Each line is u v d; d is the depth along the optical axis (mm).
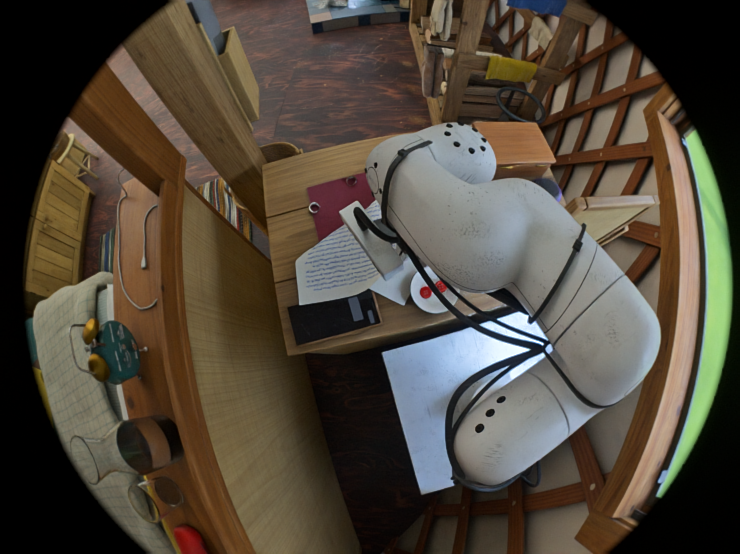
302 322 544
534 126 571
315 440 1118
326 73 1728
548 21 1150
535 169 581
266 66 1773
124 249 454
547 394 221
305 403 1147
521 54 1648
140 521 621
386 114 1634
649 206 311
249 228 1484
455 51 1016
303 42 1830
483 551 639
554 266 190
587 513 418
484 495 896
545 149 558
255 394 717
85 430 686
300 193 608
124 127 297
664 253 459
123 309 430
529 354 230
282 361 1016
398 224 261
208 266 629
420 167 227
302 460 891
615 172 841
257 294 930
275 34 1881
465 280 215
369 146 630
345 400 1323
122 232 462
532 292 205
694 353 349
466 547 725
